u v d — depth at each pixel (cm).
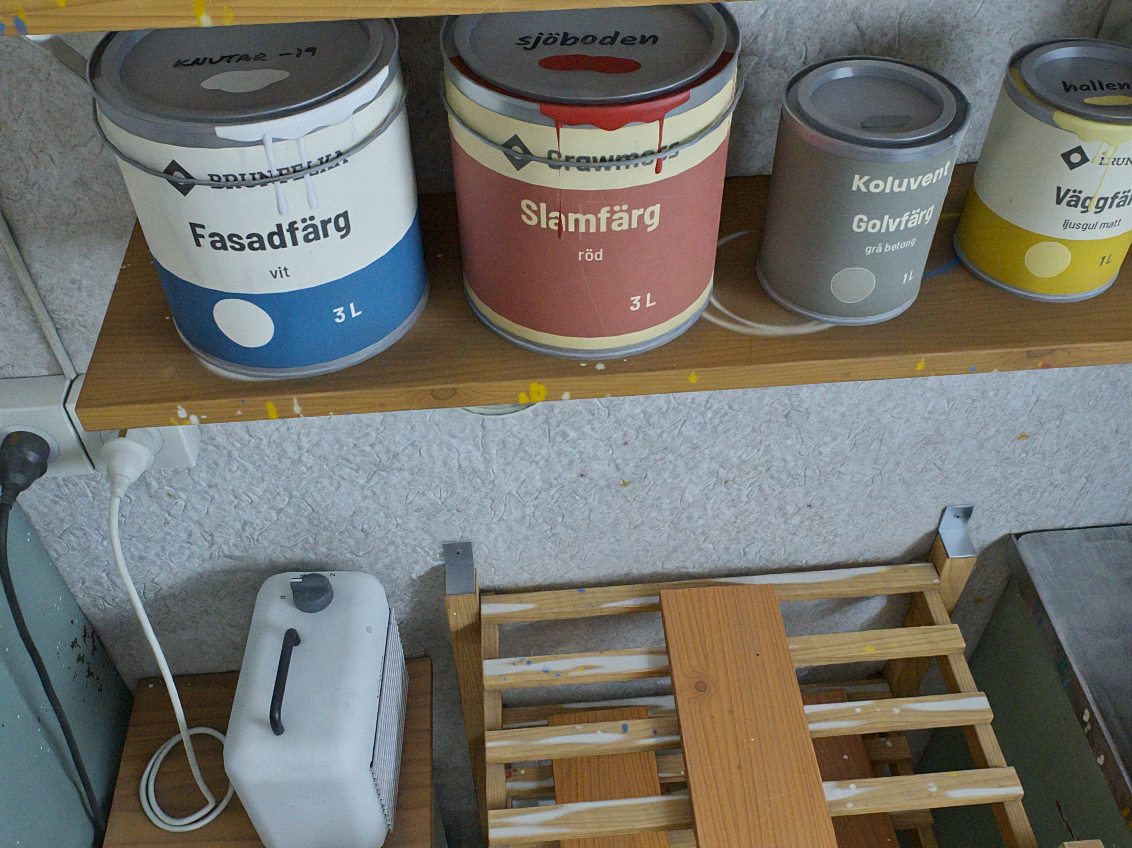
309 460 99.3
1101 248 66.9
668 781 125.2
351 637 100.5
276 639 100.2
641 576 117.0
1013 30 73.9
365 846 104.1
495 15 62.3
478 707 126.5
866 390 98.7
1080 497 113.2
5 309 84.0
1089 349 67.2
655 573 116.8
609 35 60.4
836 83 65.2
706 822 94.4
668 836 117.9
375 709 99.3
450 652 124.8
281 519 105.1
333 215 58.7
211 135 53.4
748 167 80.2
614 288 62.5
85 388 65.1
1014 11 72.9
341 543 108.5
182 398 64.4
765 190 78.9
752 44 73.1
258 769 92.7
